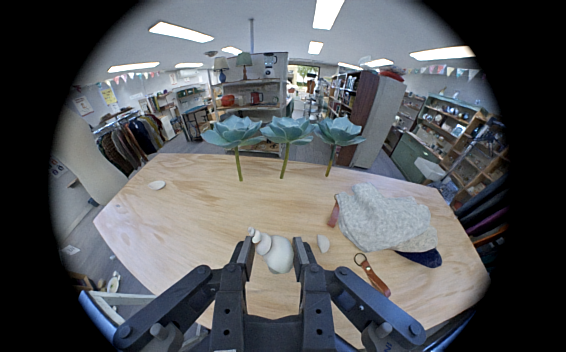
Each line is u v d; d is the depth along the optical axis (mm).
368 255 225
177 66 2146
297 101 4953
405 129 1973
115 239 185
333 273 64
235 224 287
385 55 1322
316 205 332
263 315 150
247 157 487
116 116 776
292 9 688
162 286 151
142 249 195
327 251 243
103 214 229
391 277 176
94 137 994
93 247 629
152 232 236
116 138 756
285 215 310
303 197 352
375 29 706
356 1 387
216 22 808
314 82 4393
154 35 578
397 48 901
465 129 612
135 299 176
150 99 2080
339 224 283
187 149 2559
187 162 472
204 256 222
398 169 2198
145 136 1128
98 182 250
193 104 2523
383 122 1375
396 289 154
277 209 322
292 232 278
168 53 1226
